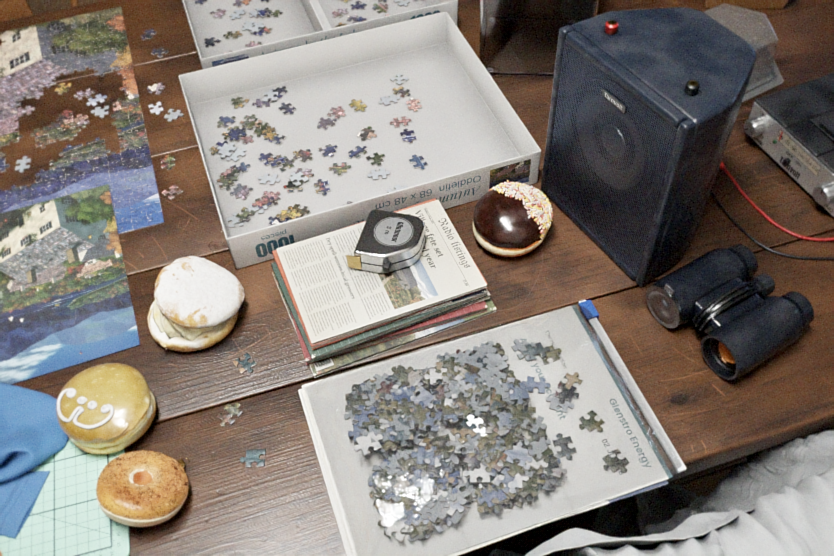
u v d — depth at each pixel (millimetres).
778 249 933
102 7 1272
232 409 821
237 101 1114
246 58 1122
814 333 861
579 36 812
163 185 1024
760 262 922
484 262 933
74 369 858
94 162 1051
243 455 792
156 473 748
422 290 862
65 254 954
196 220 985
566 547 658
